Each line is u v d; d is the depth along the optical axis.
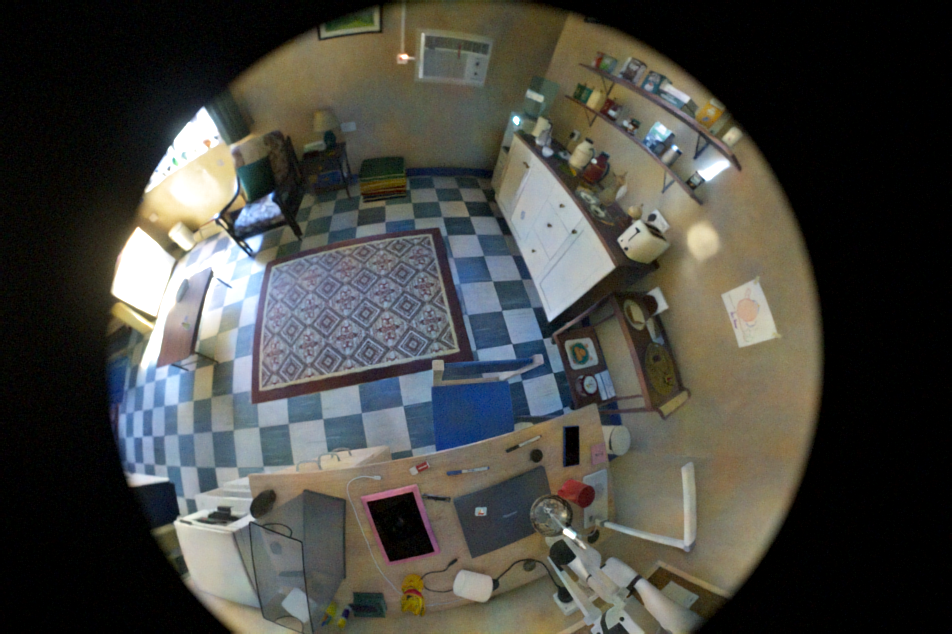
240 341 1.210
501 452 0.632
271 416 1.128
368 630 0.335
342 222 1.681
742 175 0.291
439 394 0.948
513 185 1.598
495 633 0.324
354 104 1.050
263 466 1.014
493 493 0.568
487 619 0.383
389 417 1.291
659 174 0.700
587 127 0.977
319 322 1.378
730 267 0.525
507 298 1.695
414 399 1.352
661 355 0.890
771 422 0.376
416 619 0.402
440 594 0.454
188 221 1.108
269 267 1.422
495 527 0.535
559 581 0.475
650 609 0.167
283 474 0.488
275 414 1.139
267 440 1.075
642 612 0.092
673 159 0.523
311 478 0.507
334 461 0.775
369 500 0.511
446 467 0.594
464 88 1.130
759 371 0.452
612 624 0.097
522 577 0.506
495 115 1.443
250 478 0.452
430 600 0.441
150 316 0.895
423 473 0.577
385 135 1.464
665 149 0.585
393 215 1.788
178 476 0.734
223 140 0.654
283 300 1.370
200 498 0.428
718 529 0.309
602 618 0.112
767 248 0.319
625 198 0.994
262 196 1.197
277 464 1.045
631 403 1.328
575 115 1.004
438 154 1.836
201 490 0.787
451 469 0.594
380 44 0.590
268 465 1.026
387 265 1.604
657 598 0.175
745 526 0.231
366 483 0.538
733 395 0.591
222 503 0.463
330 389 1.267
